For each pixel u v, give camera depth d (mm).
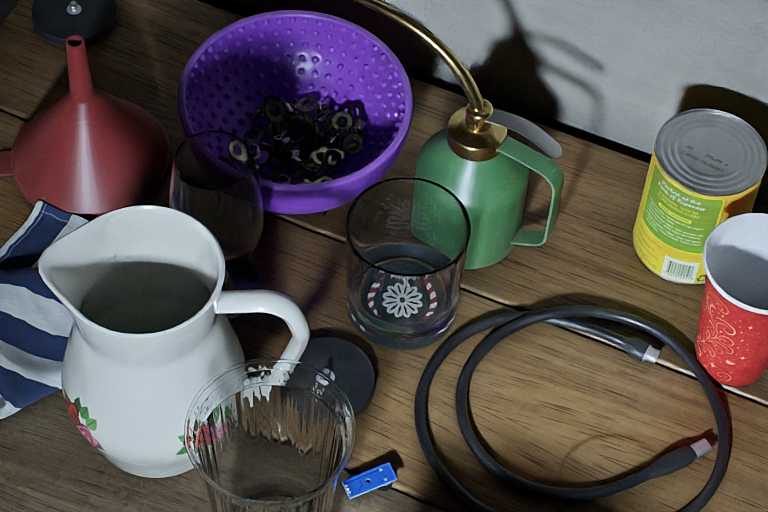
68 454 1167
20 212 1283
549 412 1203
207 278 1087
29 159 1283
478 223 1225
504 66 1349
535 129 1180
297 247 1276
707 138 1219
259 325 1235
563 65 1322
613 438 1192
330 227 1287
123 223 1080
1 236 1270
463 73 1169
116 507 1146
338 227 1288
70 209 1274
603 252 1285
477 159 1200
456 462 1177
